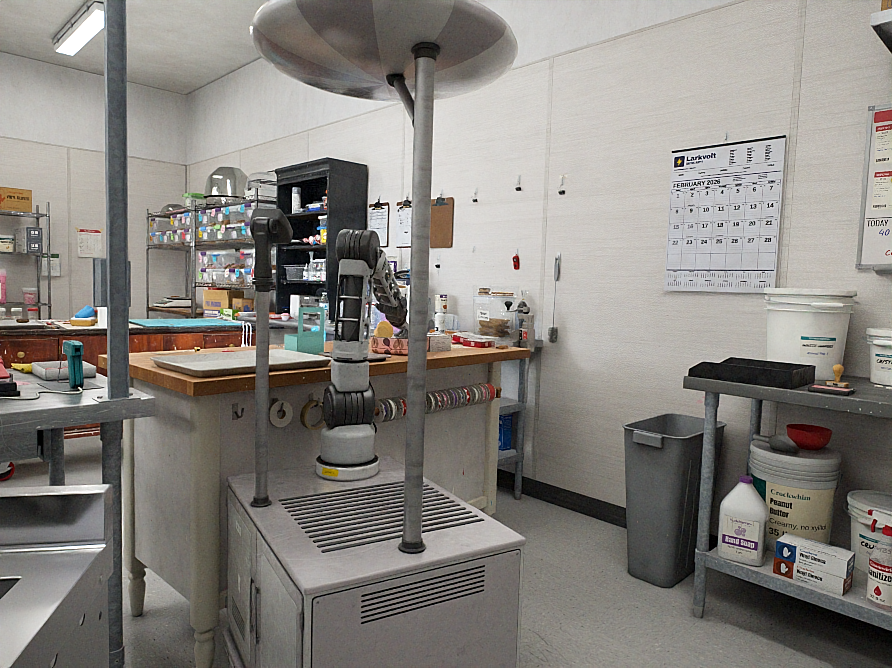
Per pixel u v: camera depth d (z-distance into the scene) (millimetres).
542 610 2267
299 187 4894
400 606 1241
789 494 2191
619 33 3022
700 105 2748
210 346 4064
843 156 2362
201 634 1784
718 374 2115
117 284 1416
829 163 2396
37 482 3483
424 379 1287
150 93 6547
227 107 6096
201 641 1782
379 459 1979
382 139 4368
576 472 3278
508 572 1375
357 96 1557
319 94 4923
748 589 2476
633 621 2211
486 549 1338
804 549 2003
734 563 2142
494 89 3608
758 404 2505
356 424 1795
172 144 6742
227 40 5199
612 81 3057
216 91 6263
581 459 3253
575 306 3251
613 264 3083
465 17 1176
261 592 1412
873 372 2165
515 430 3571
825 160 2405
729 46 2651
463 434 2610
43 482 3486
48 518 754
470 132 3756
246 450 1861
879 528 2053
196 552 1758
